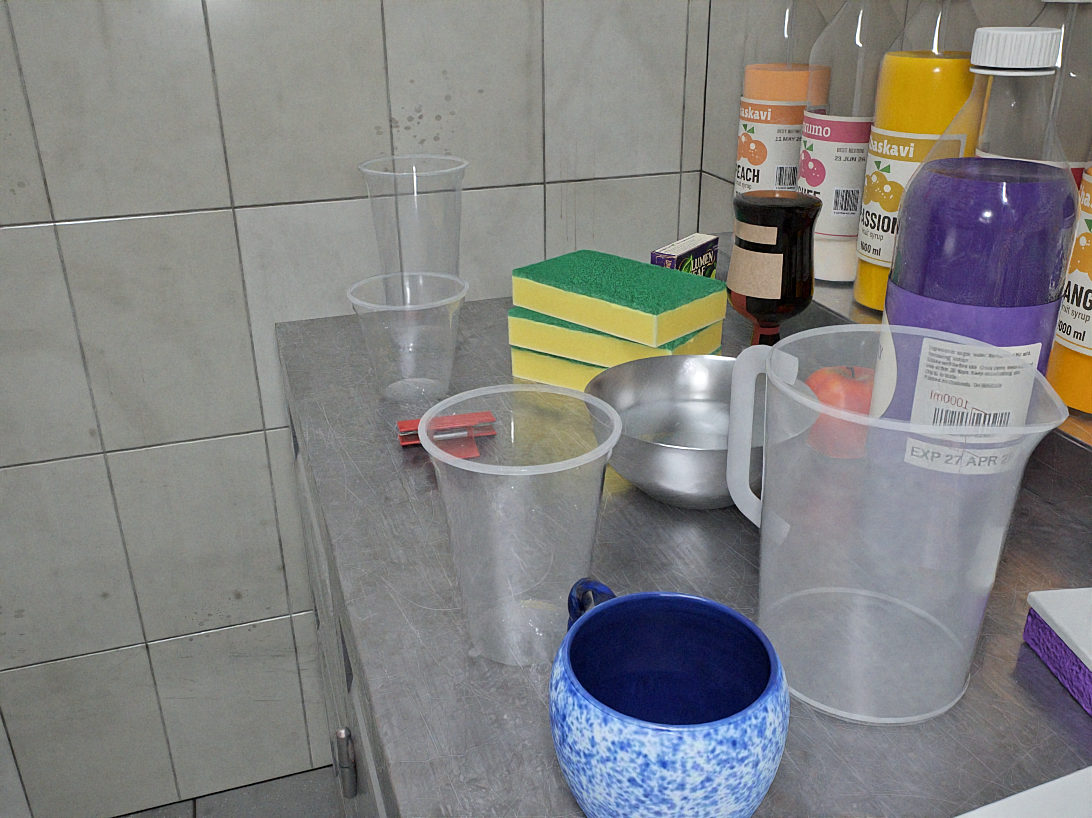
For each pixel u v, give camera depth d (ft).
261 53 3.722
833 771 1.373
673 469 1.888
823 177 2.784
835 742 1.424
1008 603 1.726
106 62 3.571
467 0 3.883
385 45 3.857
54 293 3.821
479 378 2.695
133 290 3.910
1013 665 1.575
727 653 1.305
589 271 2.616
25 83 3.518
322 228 4.050
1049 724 1.452
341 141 3.940
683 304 2.388
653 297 2.406
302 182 3.953
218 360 4.127
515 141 4.165
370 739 1.661
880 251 2.575
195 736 4.813
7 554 4.162
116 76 3.598
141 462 4.192
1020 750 1.405
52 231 3.733
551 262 2.690
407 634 1.666
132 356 4.008
